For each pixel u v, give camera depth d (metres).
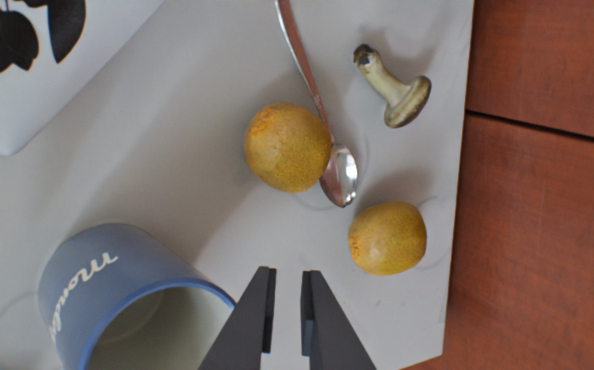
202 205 0.388
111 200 0.358
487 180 0.511
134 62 0.348
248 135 0.368
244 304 0.147
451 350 0.567
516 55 0.474
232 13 0.370
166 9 0.350
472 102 0.514
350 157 0.428
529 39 0.463
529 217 0.481
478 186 0.519
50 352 0.360
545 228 0.470
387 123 0.427
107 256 0.312
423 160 0.474
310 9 0.396
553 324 0.474
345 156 0.428
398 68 0.442
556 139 0.454
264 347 0.150
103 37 0.294
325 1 0.401
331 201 0.425
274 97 0.397
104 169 0.352
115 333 0.371
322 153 0.374
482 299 0.530
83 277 0.305
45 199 0.339
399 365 0.510
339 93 0.422
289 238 0.427
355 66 0.423
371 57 0.407
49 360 0.360
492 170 0.506
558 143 0.453
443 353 0.576
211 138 0.381
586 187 0.439
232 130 0.387
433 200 0.489
